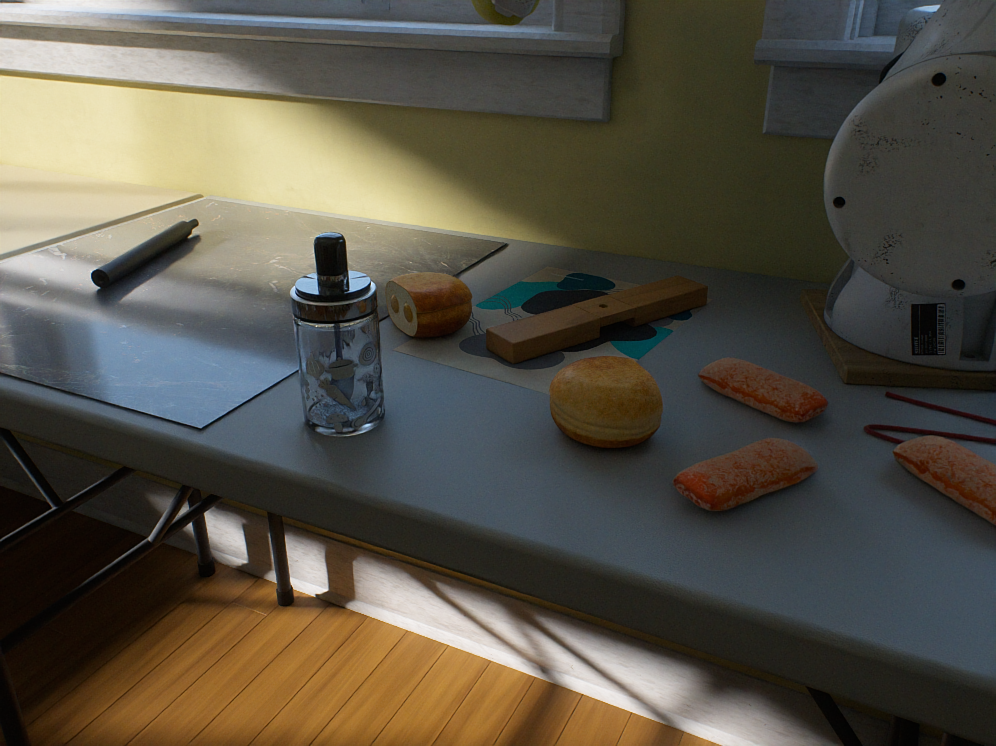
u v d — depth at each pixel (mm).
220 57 1292
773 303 974
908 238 602
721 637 541
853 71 931
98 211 1322
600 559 569
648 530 597
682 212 1086
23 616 1628
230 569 1743
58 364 834
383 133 1235
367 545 1580
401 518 626
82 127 1496
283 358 844
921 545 582
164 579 1717
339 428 707
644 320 918
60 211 1322
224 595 1674
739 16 974
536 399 770
